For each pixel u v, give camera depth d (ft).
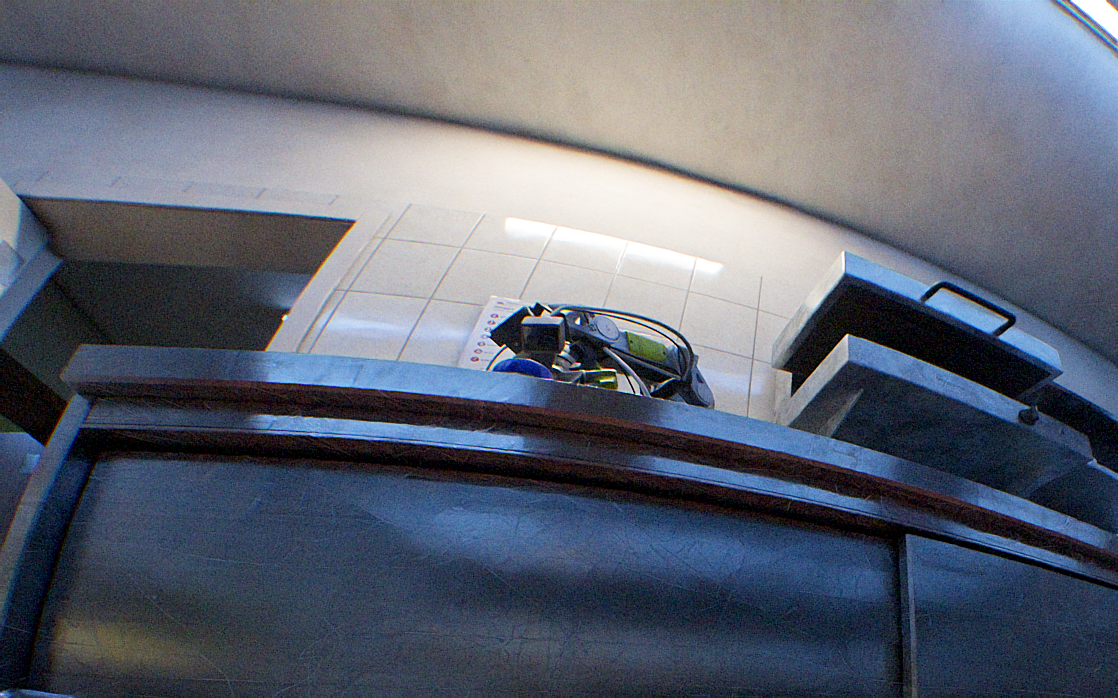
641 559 1.304
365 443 0.957
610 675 1.240
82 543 0.676
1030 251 5.086
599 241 3.515
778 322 4.229
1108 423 4.821
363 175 2.534
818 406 2.938
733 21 2.269
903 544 1.617
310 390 0.840
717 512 1.411
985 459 3.500
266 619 0.893
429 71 2.284
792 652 1.458
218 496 0.840
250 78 1.811
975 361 3.491
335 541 0.974
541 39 2.220
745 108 3.213
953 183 4.145
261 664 0.882
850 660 1.535
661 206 3.833
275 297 4.039
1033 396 4.474
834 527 1.580
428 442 1.011
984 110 3.142
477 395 1.009
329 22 1.602
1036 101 2.957
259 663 0.880
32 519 0.569
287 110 2.121
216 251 2.325
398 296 2.753
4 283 1.417
